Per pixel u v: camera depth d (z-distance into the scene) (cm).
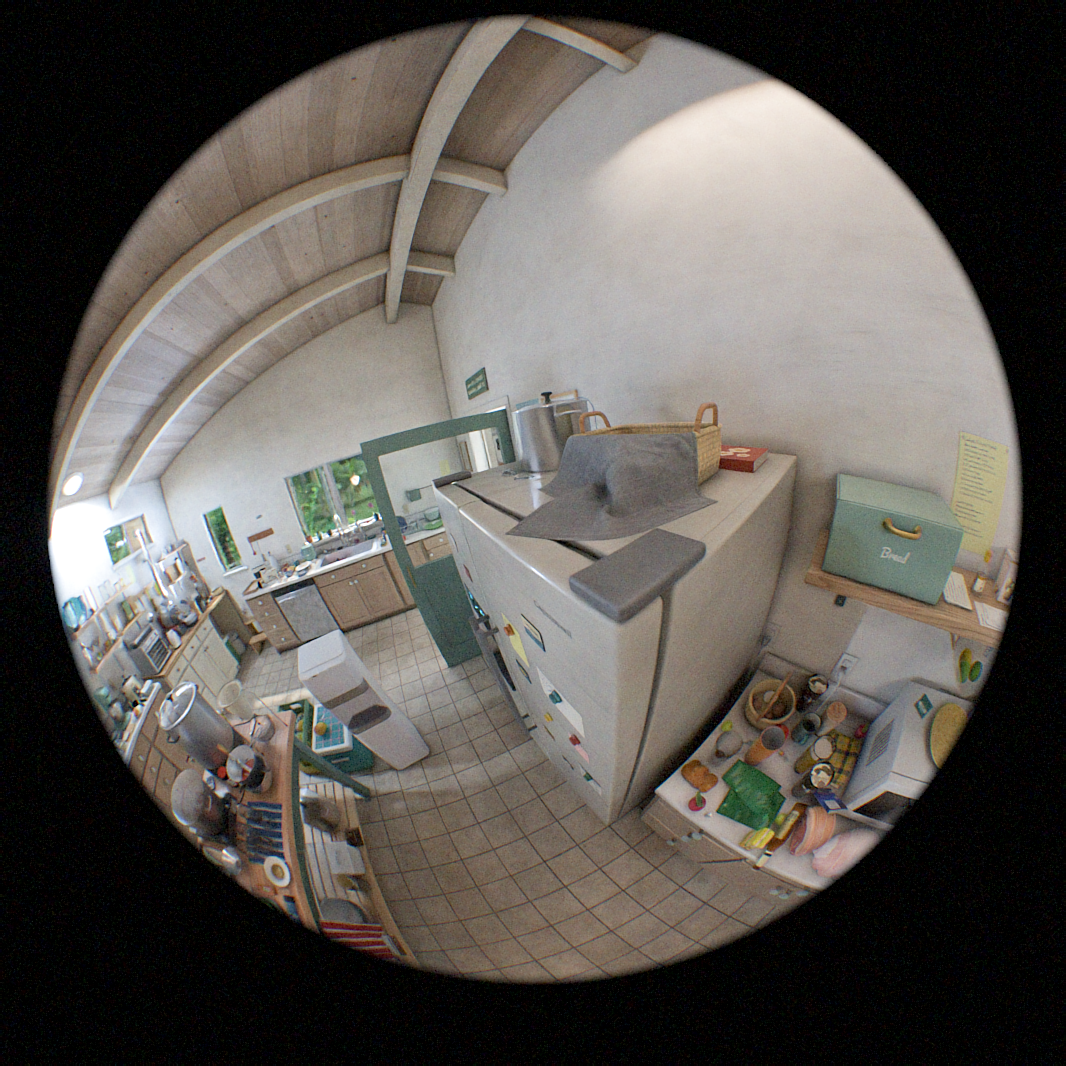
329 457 278.1
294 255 96.9
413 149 59.1
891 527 20.7
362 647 243.5
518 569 38.3
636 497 40.6
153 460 103.7
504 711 166.4
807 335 39.4
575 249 91.7
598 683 27.2
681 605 25.5
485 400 231.9
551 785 105.8
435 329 310.7
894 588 20.4
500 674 75.1
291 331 186.9
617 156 47.4
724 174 28.0
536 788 104.8
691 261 56.9
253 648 218.6
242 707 50.1
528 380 163.2
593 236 80.8
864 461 35.7
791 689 52.5
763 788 29.4
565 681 37.1
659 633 24.6
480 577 67.5
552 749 83.6
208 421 175.0
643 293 77.6
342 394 271.7
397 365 298.4
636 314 84.3
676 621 25.8
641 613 22.1
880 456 31.0
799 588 59.1
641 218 60.5
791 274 34.3
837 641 44.9
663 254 63.1
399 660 225.3
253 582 219.8
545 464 81.6
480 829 77.5
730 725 55.5
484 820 83.8
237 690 56.0
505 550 40.9
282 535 257.1
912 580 16.3
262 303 115.8
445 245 179.2
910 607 15.2
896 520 20.6
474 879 43.0
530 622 42.0
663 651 27.2
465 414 288.9
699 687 41.0
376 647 243.8
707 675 41.4
